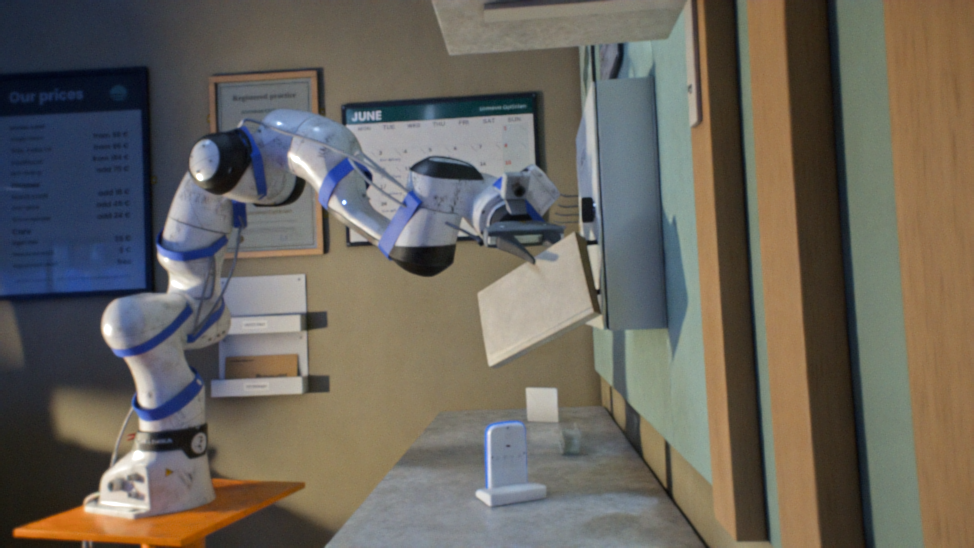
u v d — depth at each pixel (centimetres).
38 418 211.5
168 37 213.9
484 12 58.1
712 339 56.1
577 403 199.8
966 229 23.4
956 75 23.6
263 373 205.7
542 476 115.2
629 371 122.7
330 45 210.1
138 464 123.3
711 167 54.2
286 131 111.5
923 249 25.9
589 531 86.7
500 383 201.7
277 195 124.9
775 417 42.4
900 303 32.2
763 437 52.2
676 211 78.2
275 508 205.0
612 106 87.9
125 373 210.2
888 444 34.0
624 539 83.4
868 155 34.5
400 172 205.5
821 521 37.0
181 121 212.5
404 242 104.2
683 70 72.1
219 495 132.2
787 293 39.4
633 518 91.2
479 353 202.6
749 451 52.9
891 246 32.7
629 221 87.1
